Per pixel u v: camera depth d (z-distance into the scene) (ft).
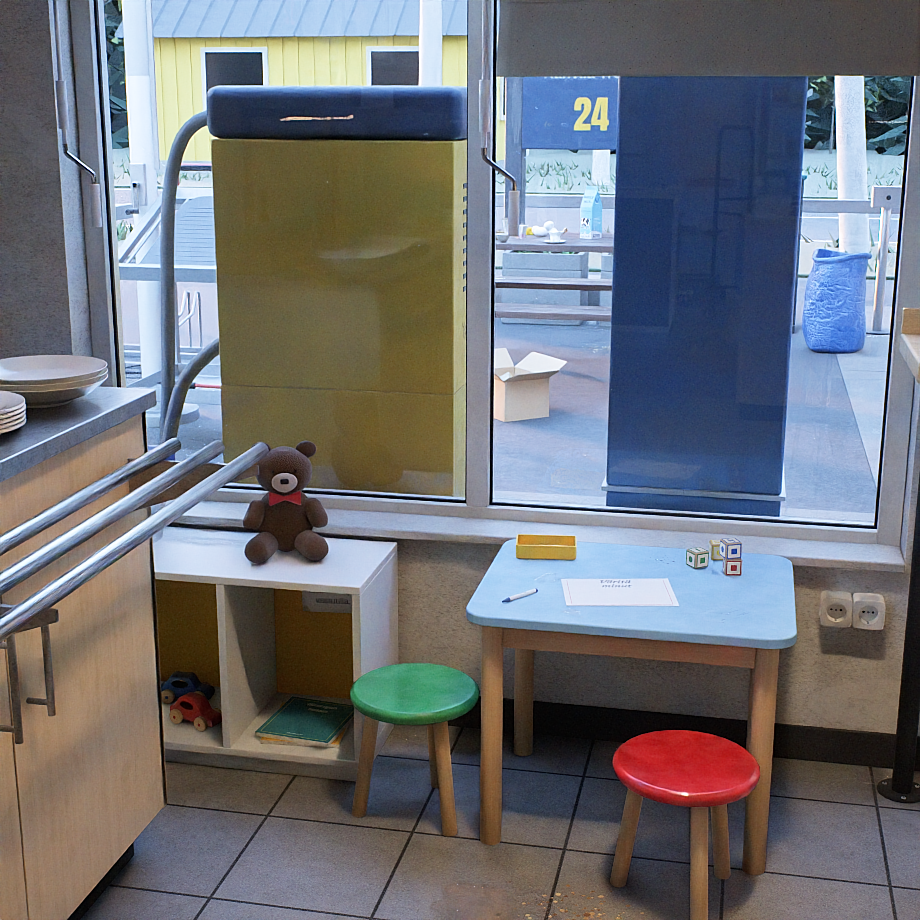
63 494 6.939
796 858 8.480
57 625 6.952
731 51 8.532
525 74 8.809
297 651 10.280
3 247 10.111
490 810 8.561
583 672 9.972
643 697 9.922
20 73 9.752
